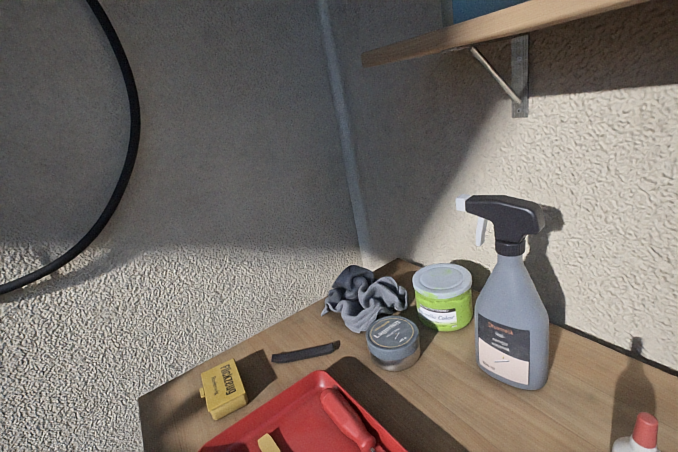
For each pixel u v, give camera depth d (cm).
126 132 66.6
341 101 85.2
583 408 41.7
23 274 63.1
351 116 84.1
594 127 43.1
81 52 60.5
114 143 66.0
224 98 74.6
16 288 60.6
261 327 92.2
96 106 63.2
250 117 78.5
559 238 51.8
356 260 104.4
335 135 91.1
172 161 72.0
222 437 45.4
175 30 67.1
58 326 67.8
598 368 46.1
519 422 41.7
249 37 74.5
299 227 91.6
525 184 53.3
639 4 36.1
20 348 65.4
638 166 40.8
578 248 50.0
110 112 64.5
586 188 46.3
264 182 83.7
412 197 76.3
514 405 43.8
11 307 63.3
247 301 88.4
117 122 65.5
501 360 45.4
